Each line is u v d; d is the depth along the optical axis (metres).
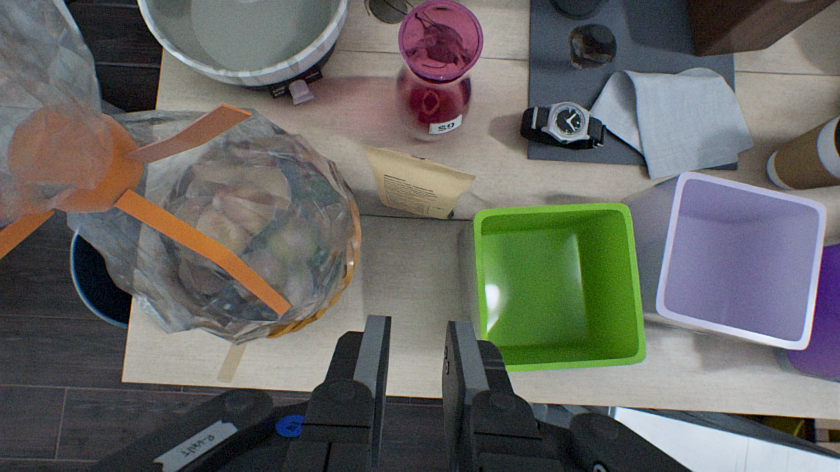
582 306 0.472
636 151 0.503
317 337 0.479
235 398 0.091
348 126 0.507
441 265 0.490
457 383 0.107
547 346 0.462
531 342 0.467
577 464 0.090
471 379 0.108
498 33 0.522
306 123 0.507
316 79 0.507
